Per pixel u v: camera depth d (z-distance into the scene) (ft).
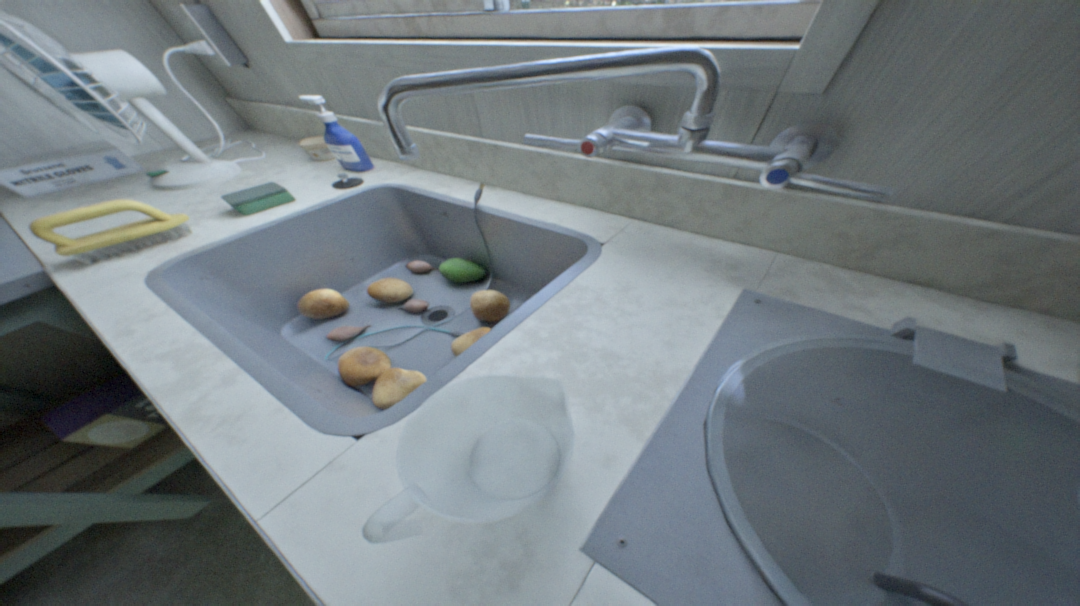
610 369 1.035
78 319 1.862
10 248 1.761
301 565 0.703
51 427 2.493
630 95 1.294
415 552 0.711
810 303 1.210
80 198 2.222
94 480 2.621
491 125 1.777
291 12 2.018
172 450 2.775
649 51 0.903
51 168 2.272
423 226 2.364
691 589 0.644
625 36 1.306
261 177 2.364
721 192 1.360
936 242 1.115
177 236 1.735
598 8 1.307
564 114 1.504
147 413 2.779
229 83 2.943
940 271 1.178
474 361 1.079
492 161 1.917
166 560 2.887
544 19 1.405
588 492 0.783
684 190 1.439
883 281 1.281
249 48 2.360
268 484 0.826
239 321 1.643
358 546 0.723
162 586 2.756
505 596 0.653
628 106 1.301
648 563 0.676
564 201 1.874
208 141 3.097
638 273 1.381
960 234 1.064
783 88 1.028
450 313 2.161
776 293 1.256
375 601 0.655
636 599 0.641
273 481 0.831
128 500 2.628
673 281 1.333
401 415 0.945
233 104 3.122
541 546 0.710
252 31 2.188
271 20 1.979
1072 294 1.039
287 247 1.937
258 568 2.818
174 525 3.083
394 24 1.804
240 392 1.030
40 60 2.344
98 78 1.820
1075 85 0.773
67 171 2.326
